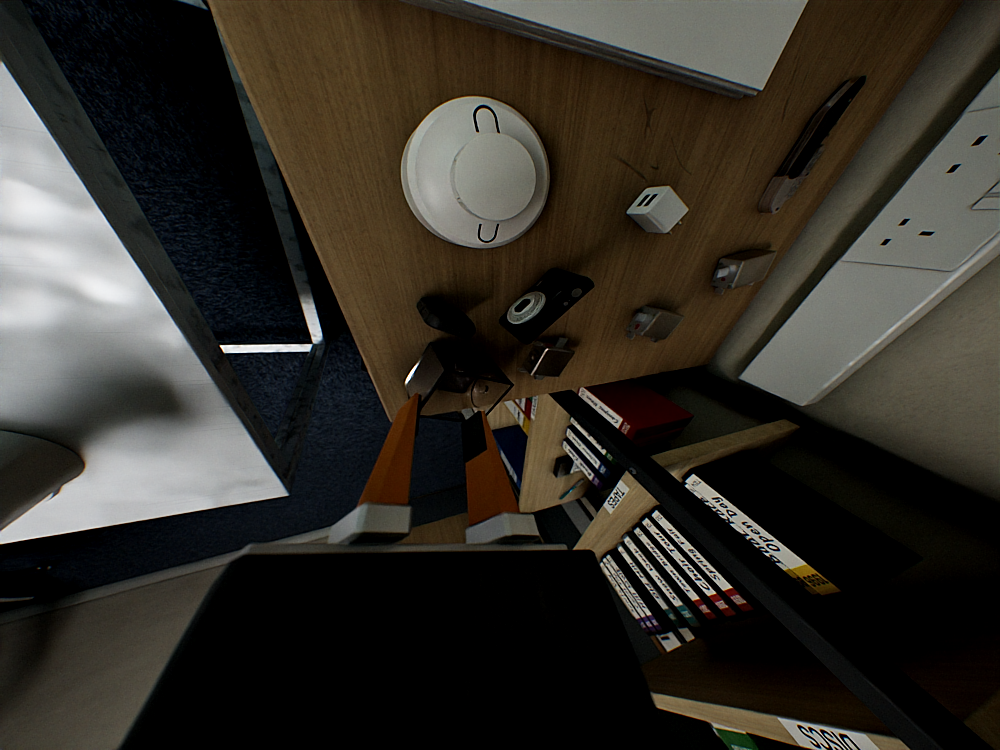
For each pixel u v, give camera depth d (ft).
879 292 1.021
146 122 2.093
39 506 1.176
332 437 4.879
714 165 0.896
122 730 4.201
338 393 4.284
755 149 0.900
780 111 0.843
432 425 5.461
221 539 5.944
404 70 0.570
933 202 0.871
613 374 1.516
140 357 0.909
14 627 5.245
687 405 2.019
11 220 0.641
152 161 2.227
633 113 0.736
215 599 0.176
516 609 0.265
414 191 0.627
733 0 0.606
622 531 1.783
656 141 0.798
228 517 5.517
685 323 1.402
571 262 0.980
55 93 0.601
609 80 0.676
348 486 6.008
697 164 0.878
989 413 0.951
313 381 2.514
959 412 1.004
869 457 1.145
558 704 0.226
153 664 4.816
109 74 1.916
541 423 2.087
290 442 1.840
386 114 0.604
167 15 1.835
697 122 0.796
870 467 1.147
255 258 2.847
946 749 0.520
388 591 0.224
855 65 0.818
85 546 4.893
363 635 0.197
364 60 0.546
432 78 0.589
